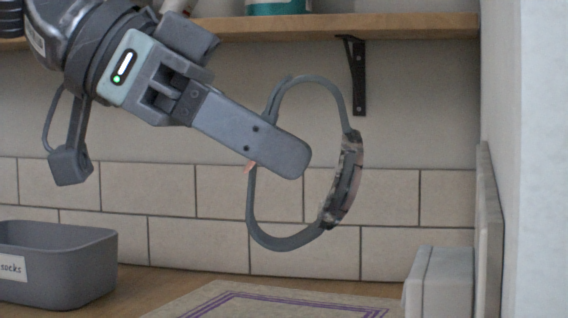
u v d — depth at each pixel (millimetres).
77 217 1319
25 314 975
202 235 1265
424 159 1190
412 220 1188
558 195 196
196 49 350
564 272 196
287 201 1231
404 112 1194
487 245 232
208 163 1268
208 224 1262
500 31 286
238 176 1247
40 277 993
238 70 1250
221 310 1036
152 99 345
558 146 195
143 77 324
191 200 1268
